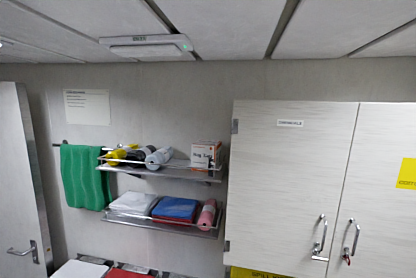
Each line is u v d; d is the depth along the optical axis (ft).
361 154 1.959
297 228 2.253
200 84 3.077
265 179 2.214
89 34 1.992
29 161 3.452
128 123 3.474
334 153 2.009
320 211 2.159
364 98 2.660
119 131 3.544
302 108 1.985
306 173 2.107
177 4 1.351
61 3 1.404
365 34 1.793
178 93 3.179
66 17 1.624
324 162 2.046
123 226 3.973
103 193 3.682
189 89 3.129
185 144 3.333
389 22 1.557
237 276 3.045
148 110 3.346
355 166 1.993
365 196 2.032
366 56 2.492
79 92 3.539
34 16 1.639
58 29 1.894
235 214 2.377
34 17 1.658
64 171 3.577
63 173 3.581
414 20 1.624
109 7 1.426
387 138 1.885
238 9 1.393
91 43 2.285
